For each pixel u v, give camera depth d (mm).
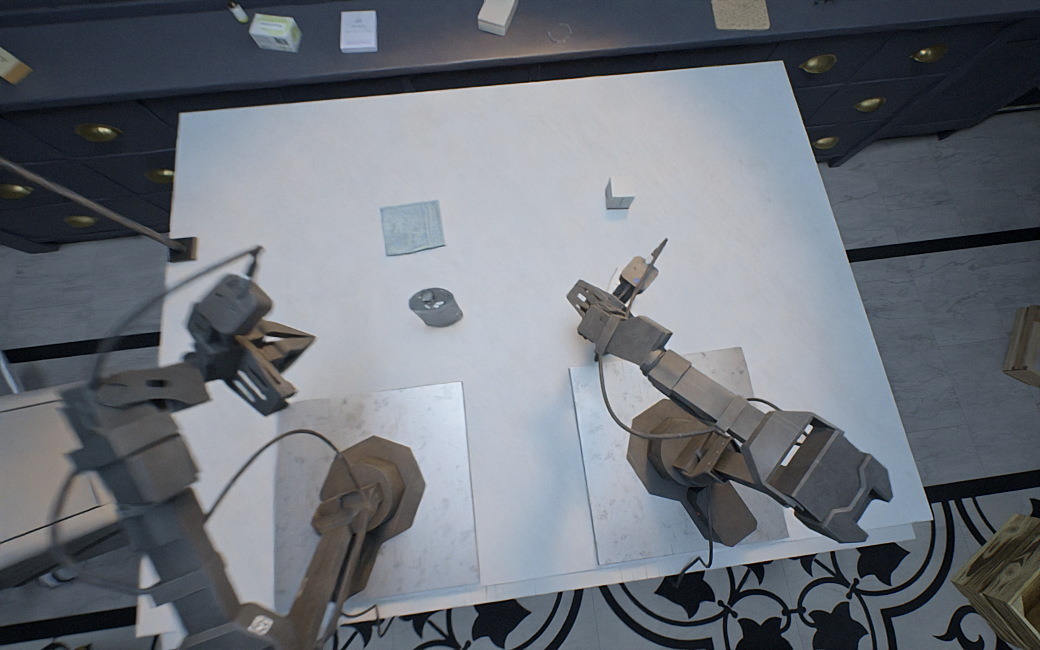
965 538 1503
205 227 940
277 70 1005
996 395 1630
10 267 1673
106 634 1378
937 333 1686
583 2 1074
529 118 1026
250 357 407
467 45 1034
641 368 503
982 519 1520
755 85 1064
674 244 953
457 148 1002
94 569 1423
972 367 1655
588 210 970
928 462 1564
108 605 1398
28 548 738
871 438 858
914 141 1903
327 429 827
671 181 992
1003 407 1619
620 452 828
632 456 818
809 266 947
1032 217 1822
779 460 414
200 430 835
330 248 934
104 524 822
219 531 792
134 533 332
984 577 1403
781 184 996
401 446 814
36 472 790
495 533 801
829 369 891
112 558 1432
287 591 758
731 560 801
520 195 975
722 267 942
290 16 1044
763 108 1048
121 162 1251
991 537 1504
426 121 1018
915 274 1746
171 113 1095
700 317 913
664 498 809
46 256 1687
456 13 1057
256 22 985
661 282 931
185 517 342
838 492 397
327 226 947
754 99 1054
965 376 1646
